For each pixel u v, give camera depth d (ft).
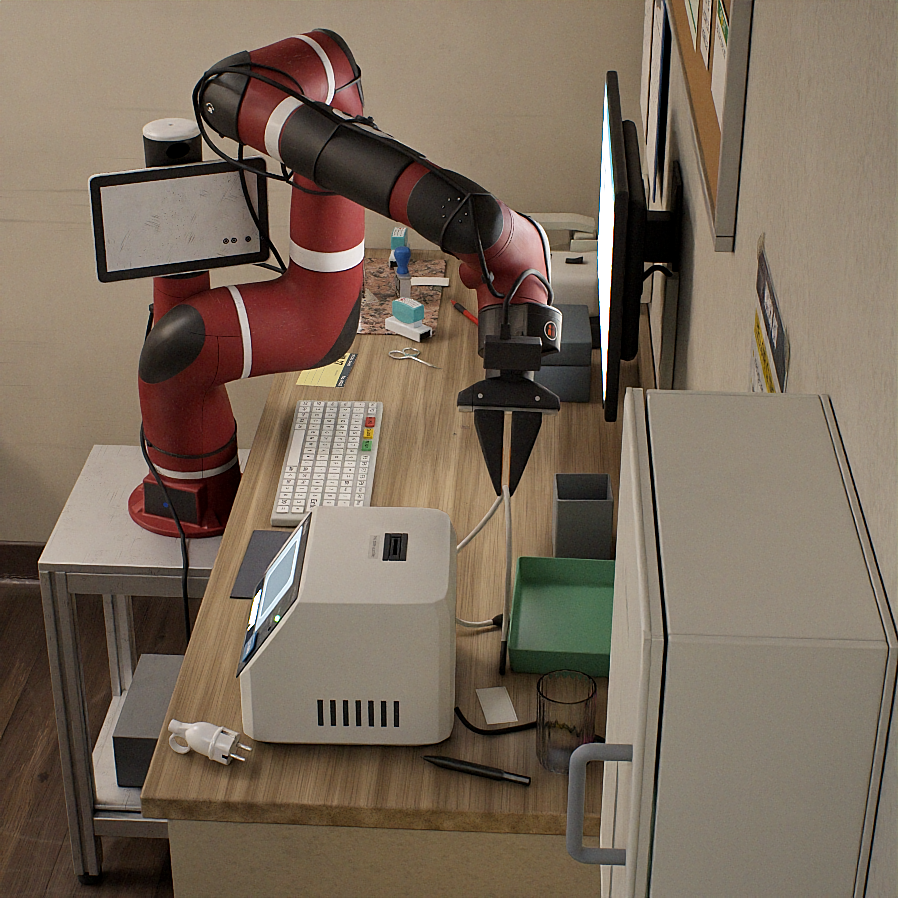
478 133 10.887
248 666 6.660
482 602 7.724
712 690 2.989
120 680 10.578
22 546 12.366
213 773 6.699
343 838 6.632
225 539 8.171
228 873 6.740
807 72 4.182
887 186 3.173
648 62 9.816
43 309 11.580
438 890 6.720
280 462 8.808
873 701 2.982
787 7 4.560
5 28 10.751
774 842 3.127
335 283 8.605
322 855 6.674
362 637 6.558
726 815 3.106
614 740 3.815
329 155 7.332
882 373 3.172
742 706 3.001
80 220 11.286
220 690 7.158
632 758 3.156
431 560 6.727
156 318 8.871
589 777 6.688
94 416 11.913
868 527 3.262
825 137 3.889
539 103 10.781
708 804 3.097
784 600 3.052
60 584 8.963
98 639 11.931
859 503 3.359
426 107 10.831
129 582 8.943
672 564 3.152
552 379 9.327
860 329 3.402
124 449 9.944
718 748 3.042
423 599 6.530
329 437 8.917
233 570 7.941
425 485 8.614
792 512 3.311
